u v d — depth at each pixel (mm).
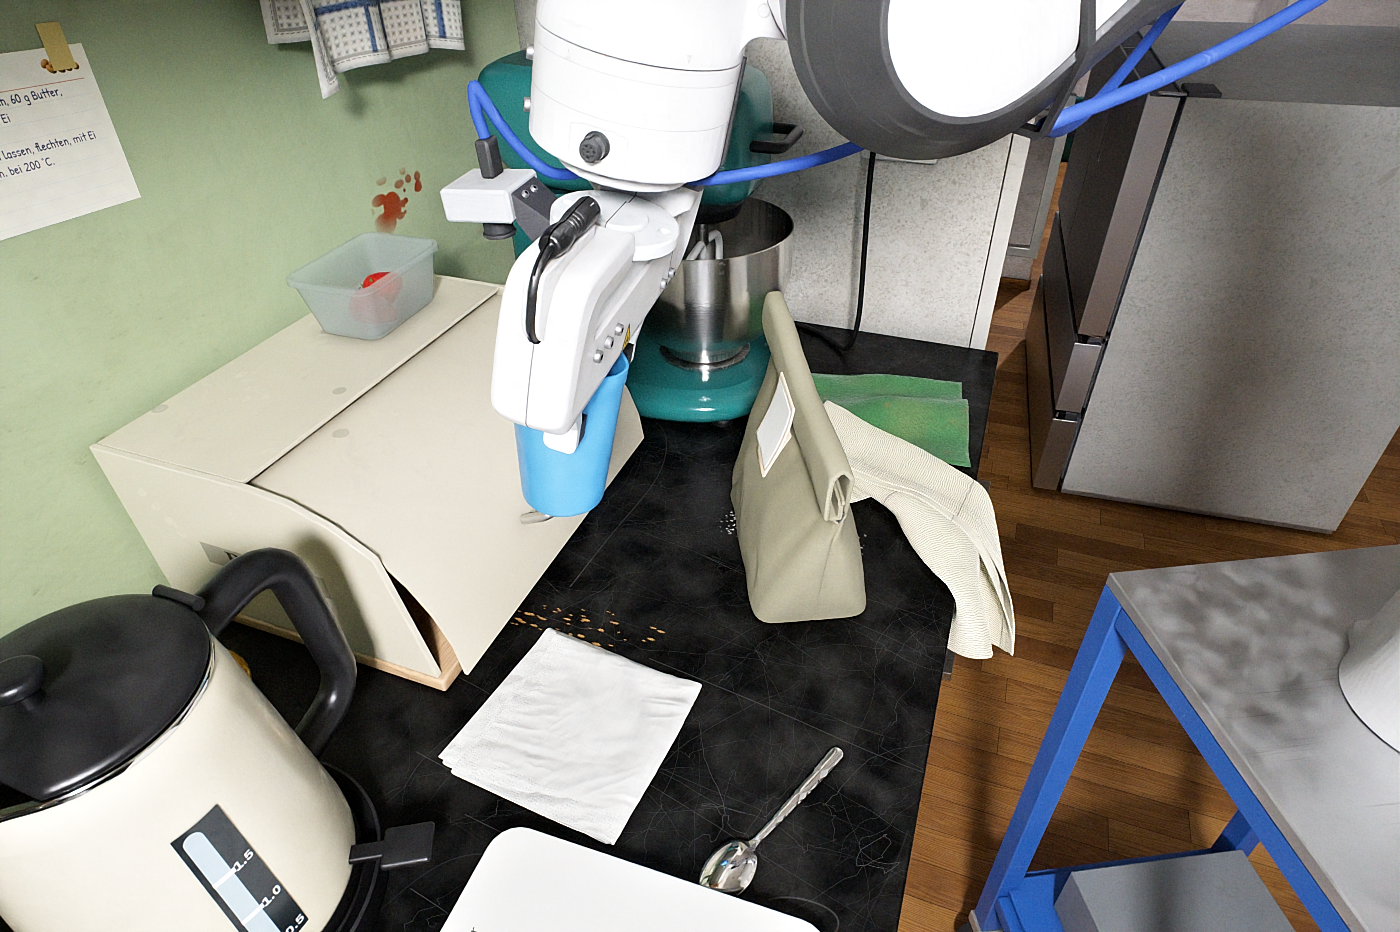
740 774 570
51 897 357
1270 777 636
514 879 496
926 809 1496
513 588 663
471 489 644
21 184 541
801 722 603
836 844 529
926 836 1455
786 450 655
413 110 872
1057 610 1877
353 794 541
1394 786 629
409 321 759
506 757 579
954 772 1554
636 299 412
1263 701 692
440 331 743
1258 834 642
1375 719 666
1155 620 766
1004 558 2015
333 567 580
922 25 232
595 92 319
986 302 1007
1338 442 1903
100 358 614
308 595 491
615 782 560
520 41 1024
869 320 1075
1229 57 1867
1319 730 669
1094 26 242
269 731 428
